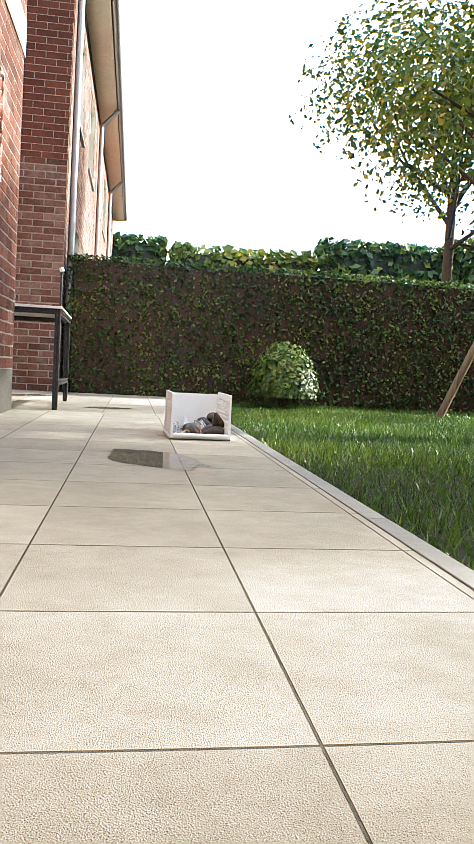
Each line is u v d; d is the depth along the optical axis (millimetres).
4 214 4623
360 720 783
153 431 4091
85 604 1112
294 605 1162
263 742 725
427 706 824
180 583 1247
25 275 8427
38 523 1644
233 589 1230
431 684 885
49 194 8397
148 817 593
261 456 3171
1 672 853
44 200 8397
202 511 1885
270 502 2068
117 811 599
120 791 627
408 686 876
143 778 650
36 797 611
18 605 1090
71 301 8623
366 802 630
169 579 1267
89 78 11066
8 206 4750
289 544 1574
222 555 1451
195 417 4136
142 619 1060
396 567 1429
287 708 802
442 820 609
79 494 2031
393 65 4515
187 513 1849
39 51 8267
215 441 3717
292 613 1123
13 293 5109
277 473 2667
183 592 1198
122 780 644
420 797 642
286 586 1263
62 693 808
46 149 8360
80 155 10134
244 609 1129
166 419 4104
